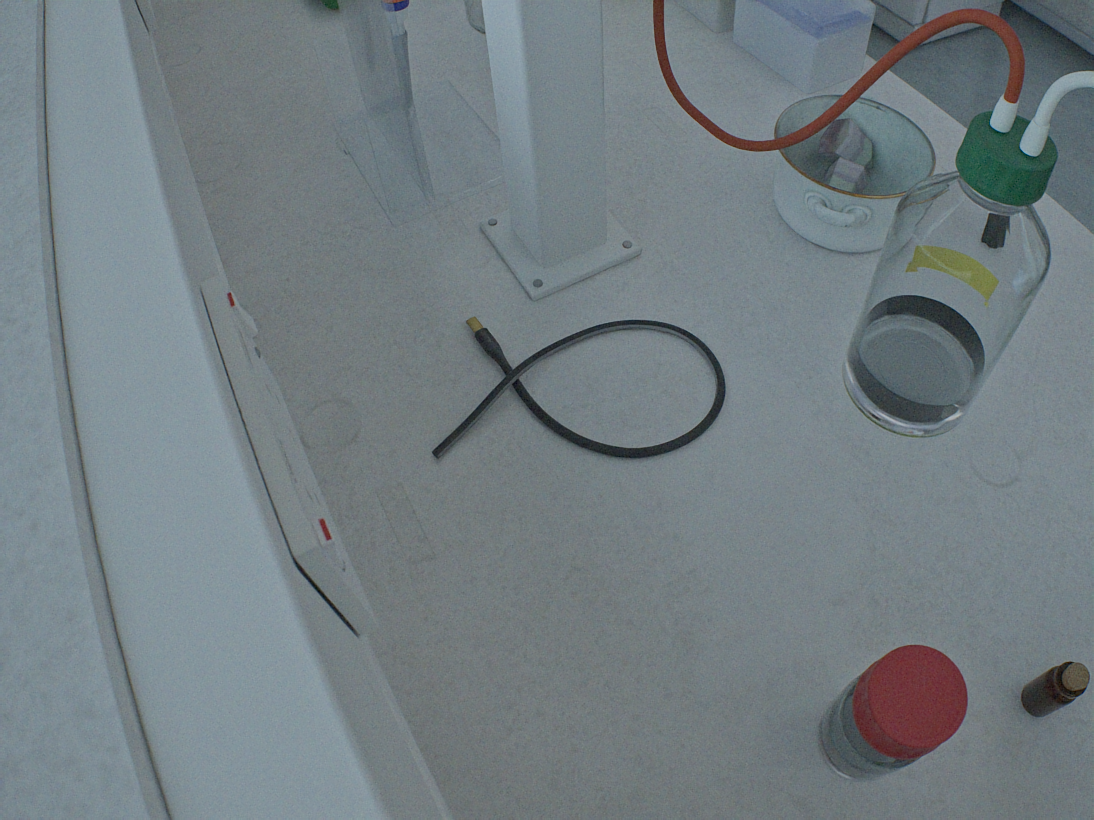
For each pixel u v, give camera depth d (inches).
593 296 24.87
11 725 7.89
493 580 19.76
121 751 7.75
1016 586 18.57
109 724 7.93
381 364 23.84
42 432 10.33
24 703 8.05
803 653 18.16
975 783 15.92
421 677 18.41
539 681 18.23
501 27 19.21
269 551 9.36
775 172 25.54
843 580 19.13
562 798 16.62
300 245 27.06
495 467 21.62
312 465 21.96
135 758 7.75
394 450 22.10
